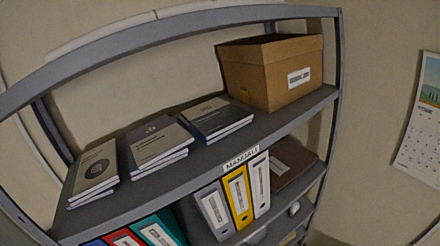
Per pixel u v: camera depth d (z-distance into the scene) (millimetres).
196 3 329
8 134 338
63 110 445
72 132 482
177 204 754
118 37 193
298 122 454
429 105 287
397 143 441
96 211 291
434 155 292
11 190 367
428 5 178
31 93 150
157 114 627
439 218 257
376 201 578
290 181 705
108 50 192
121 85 528
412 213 390
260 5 278
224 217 501
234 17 263
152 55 547
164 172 371
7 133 335
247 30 690
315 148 873
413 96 341
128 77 532
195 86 666
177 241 438
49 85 163
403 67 344
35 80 149
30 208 429
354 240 750
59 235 231
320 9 363
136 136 475
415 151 365
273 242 808
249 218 583
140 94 572
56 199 496
